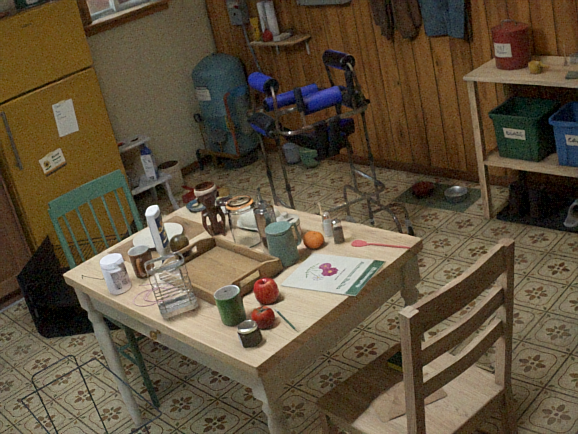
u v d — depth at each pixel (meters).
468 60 4.158
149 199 5.350
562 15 3.623
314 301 2.194
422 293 3.481
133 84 5.235
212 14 5.577
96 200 4.363
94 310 2.753
